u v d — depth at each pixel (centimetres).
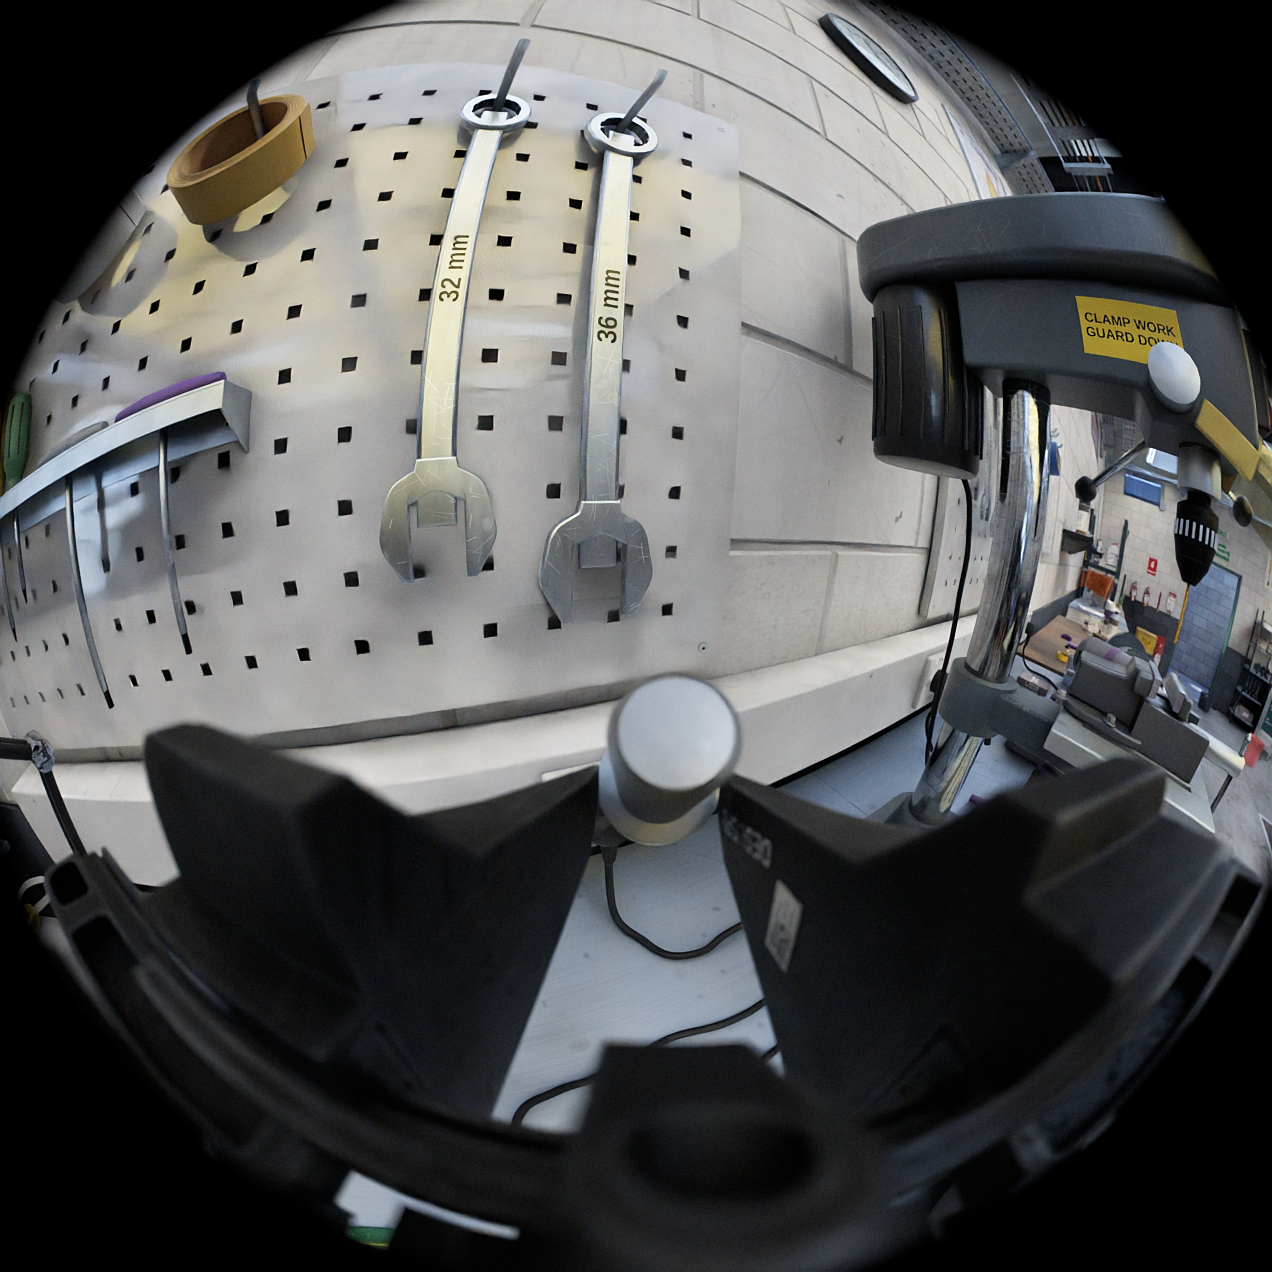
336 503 19.7
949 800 31.2
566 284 20.6
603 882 35.9
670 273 22.9
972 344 20.0
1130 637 52.4
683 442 28.5
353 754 24.6
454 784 25.0
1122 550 175.2
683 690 6.1
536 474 24.9
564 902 6.4
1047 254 9.1
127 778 12.9
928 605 54.7
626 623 31.7
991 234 12.0
